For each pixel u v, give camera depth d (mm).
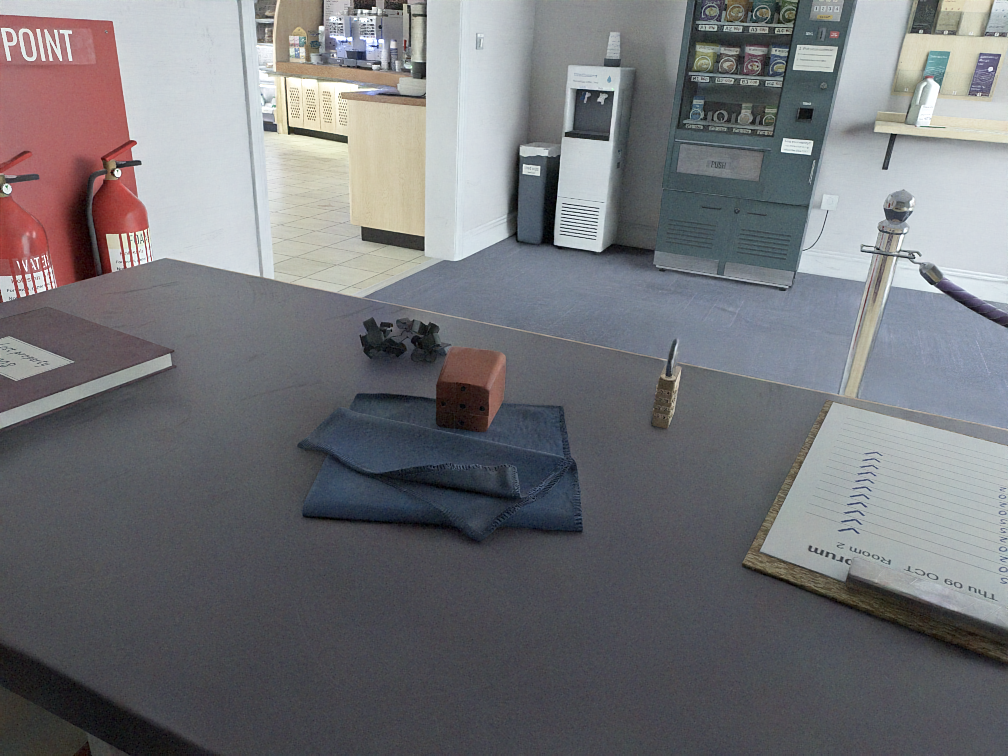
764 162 4025
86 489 555
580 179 4694
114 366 710
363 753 362
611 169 4626
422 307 3729
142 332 842
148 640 422
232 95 2669
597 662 423
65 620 433
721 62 4148
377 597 464
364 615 449
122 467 585
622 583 487
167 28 2366
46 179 2095
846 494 592
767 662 430
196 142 2567
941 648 447
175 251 2584
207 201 2668
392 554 503
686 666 424
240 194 2807
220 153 2675
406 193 4602
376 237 4831
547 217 5039
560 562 504
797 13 3741
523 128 5072
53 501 539
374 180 4664
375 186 4677
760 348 3439
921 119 4031
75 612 439
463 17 4009
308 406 696
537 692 402
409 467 585
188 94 2494
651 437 673
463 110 4216
